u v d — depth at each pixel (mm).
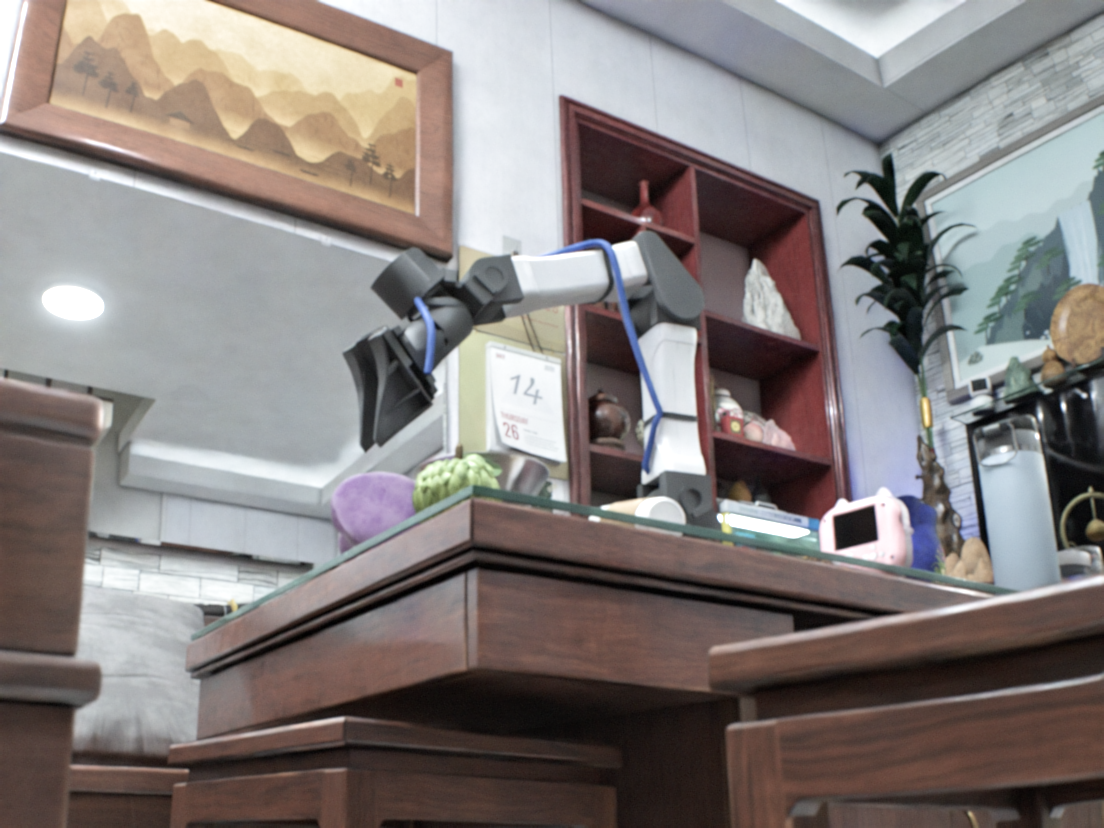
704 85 3598
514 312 1339
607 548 894
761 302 3546
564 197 3148
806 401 3585
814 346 3548
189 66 2651
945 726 474
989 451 1337
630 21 3473
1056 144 3270
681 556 931
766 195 3609
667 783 1126
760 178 3599
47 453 547
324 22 2857
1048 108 3309
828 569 1015
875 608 1035
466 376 2846
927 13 3580
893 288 3620
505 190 3062
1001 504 1313
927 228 3746
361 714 1190
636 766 1171
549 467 2910
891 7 3584
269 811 984
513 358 2905
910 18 3624
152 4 2641
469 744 977
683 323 1362
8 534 529
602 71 3370
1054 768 429
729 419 3292
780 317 3545
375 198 2828
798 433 3598
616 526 905
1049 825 700
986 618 461
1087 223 3161
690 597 952
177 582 2351
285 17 2805
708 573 941
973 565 1684
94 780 1447
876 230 3881
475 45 3136
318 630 1118
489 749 990
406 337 1213
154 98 2584
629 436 3447
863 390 3625
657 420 1324
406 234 2809
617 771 1198
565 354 3031
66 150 2450
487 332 2912
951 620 474
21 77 2400
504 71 3167
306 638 1137
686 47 3581
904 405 3717
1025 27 3236
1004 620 454
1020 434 1317
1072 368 3217
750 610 978
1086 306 3081
